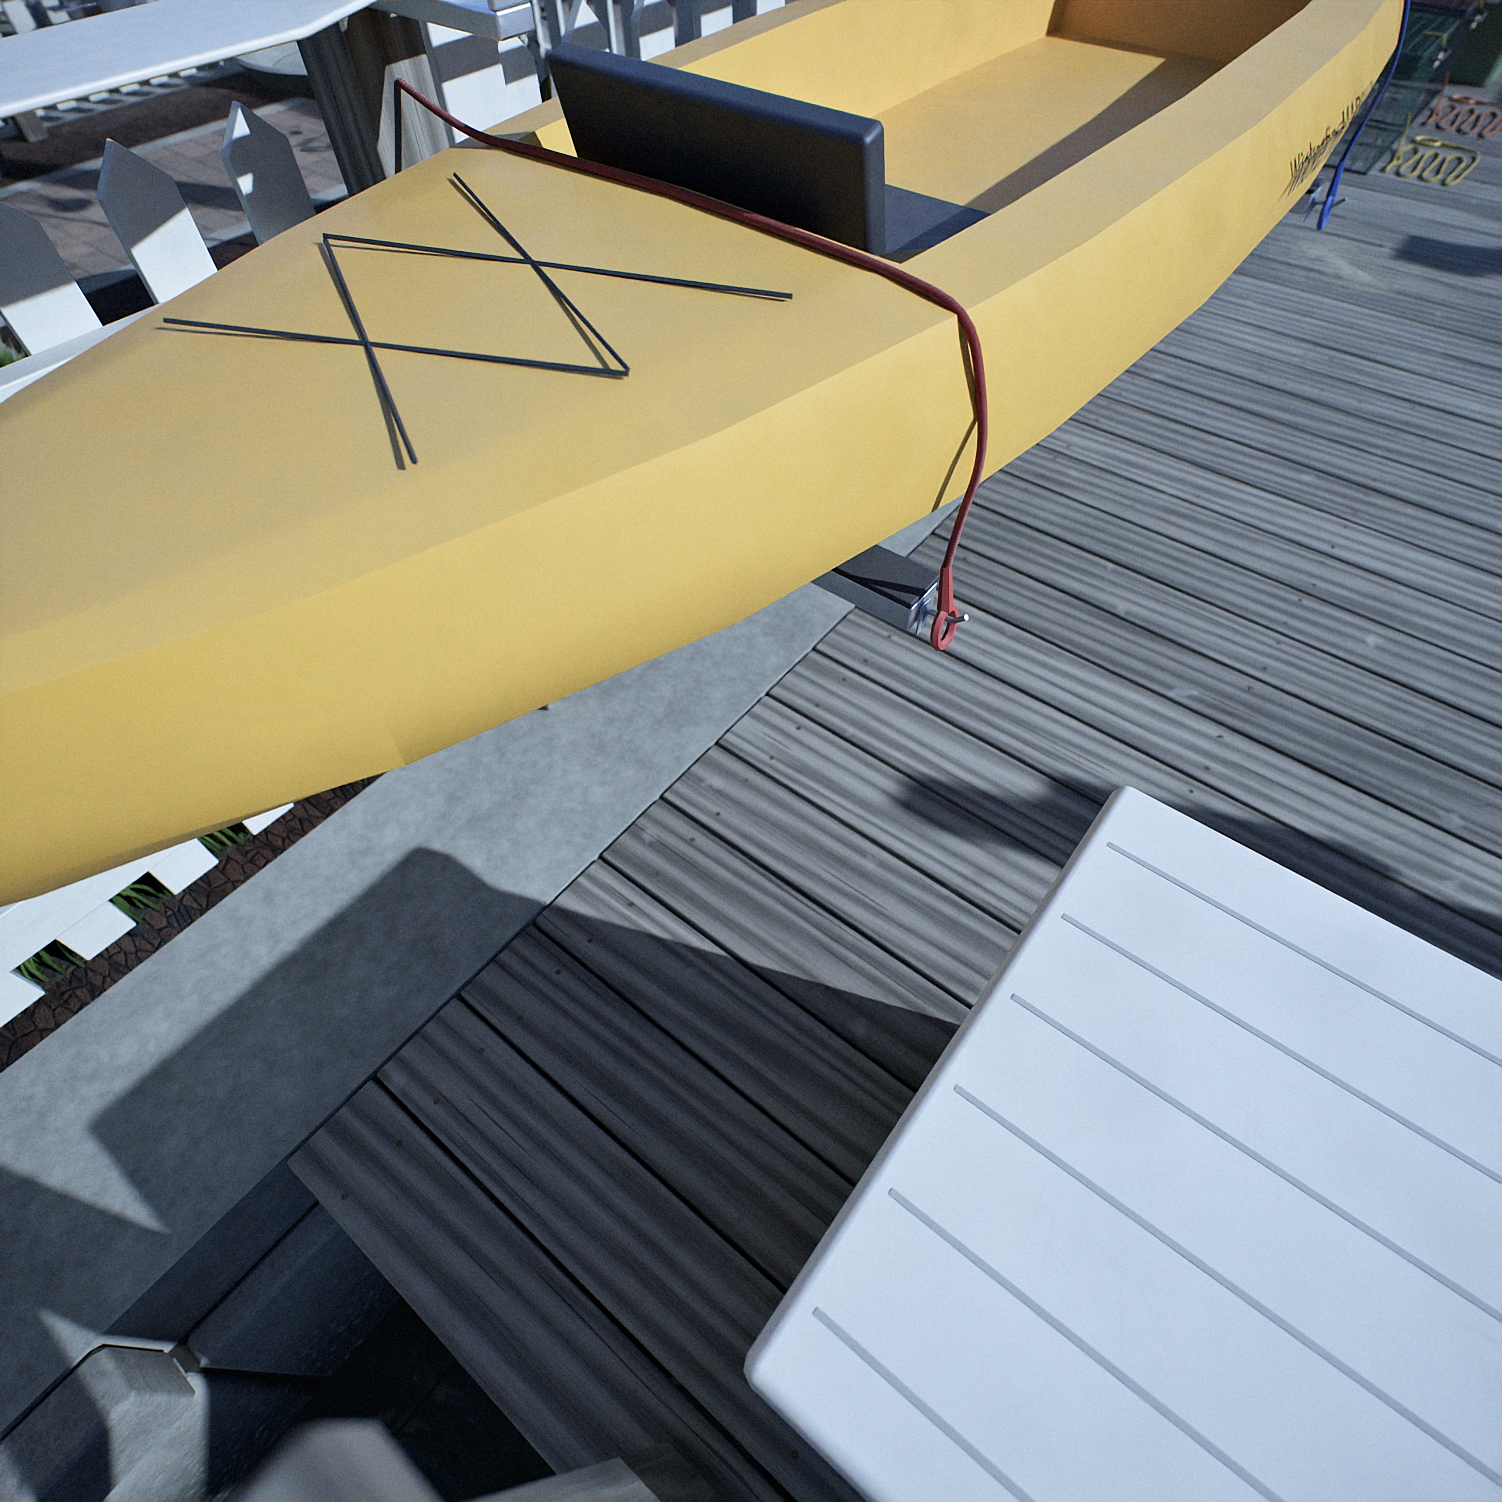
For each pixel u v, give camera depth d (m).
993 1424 0.497
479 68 0.981
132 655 0.432
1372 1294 0.534
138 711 0.448
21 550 0.459
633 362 0.578
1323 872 1.347
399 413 0.538
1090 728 1.526
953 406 0.661
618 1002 1.231
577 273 0.648
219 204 2.953
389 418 0.535
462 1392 1.415
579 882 1.350
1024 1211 0.563
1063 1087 0.611
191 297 0.650
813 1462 0.921
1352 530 1.850
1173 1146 0.586
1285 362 2.272
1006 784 1.455
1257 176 0.890
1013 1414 0.500
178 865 1.263
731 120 0.686
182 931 1.304
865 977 1.250
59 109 3.398
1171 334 2.360
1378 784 1.448
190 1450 1.173
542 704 0.600
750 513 0.583
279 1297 1.160
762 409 0.561
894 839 1.391
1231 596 1.727
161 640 0.436
